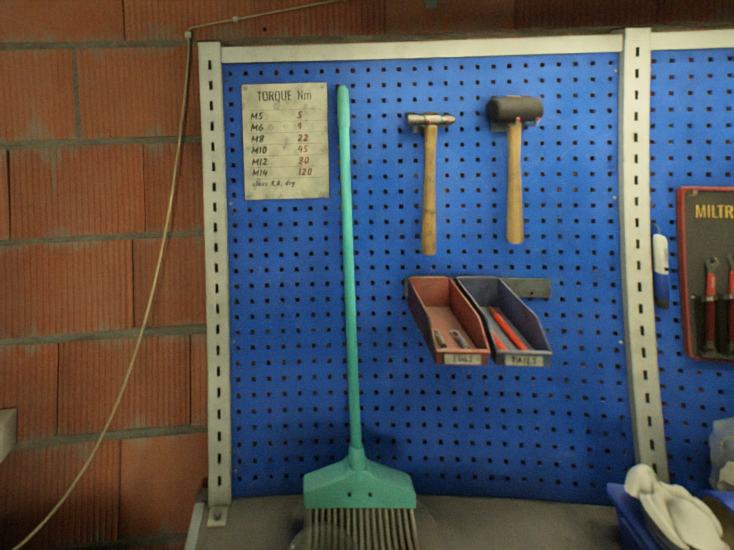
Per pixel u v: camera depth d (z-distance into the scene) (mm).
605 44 825
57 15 877
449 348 734
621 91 832
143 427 924
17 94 887
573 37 825
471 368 869
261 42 882
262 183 845
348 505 770
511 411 873
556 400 872
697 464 876
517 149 789
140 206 898
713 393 869
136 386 919
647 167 834
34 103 887
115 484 932
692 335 860
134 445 927
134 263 906
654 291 853
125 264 906
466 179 848
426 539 813
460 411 874
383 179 849
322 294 862
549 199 850
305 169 844
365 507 770
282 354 868
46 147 895
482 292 849
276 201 851
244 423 876
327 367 870
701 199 846
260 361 869
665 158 845
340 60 845
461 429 876
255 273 859
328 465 880
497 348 736
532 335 737
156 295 910
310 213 853
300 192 846
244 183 846
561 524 848
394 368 870
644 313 850
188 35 860
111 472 931
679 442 875
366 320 864
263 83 838
